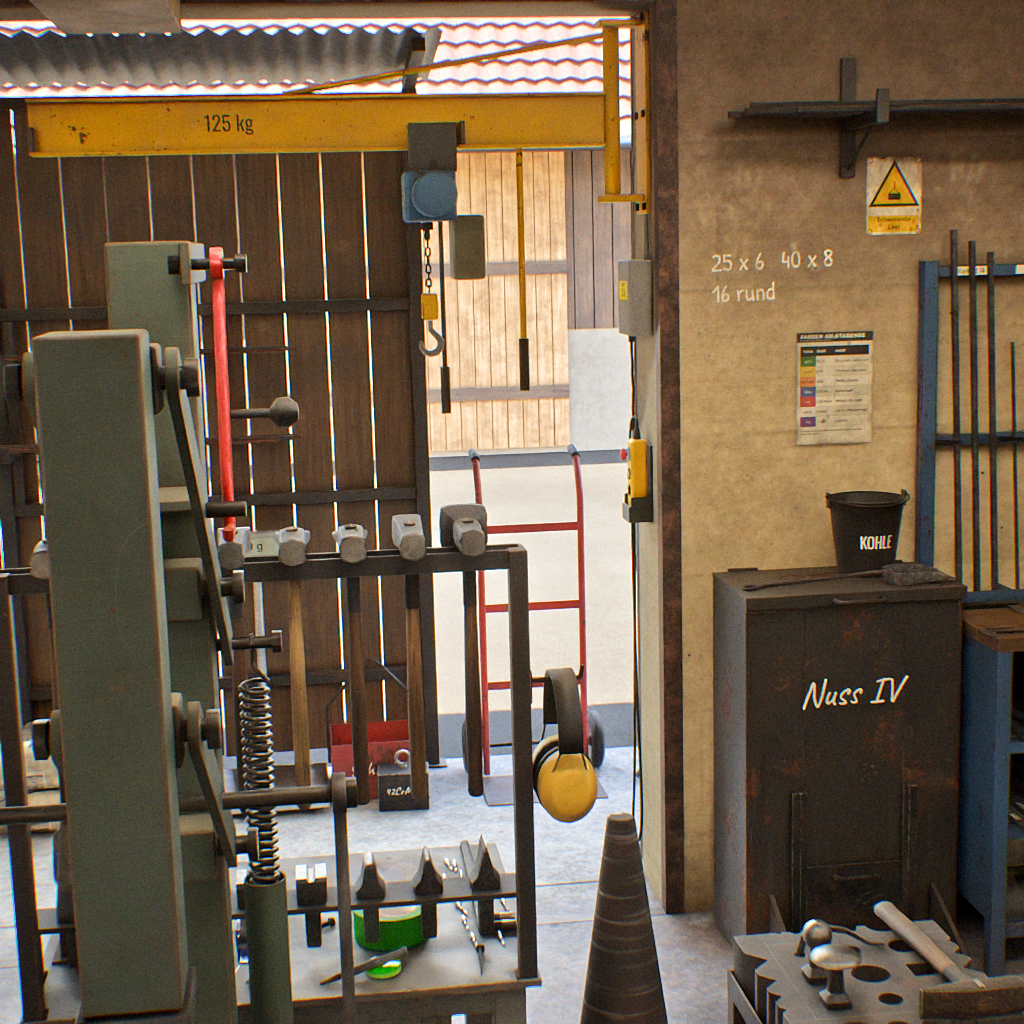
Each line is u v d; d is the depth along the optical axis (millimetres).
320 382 5561
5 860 4985
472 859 2605
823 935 2564
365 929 2267
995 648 3883
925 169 4211
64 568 1229
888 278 4245
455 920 2401
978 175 4232
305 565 2078
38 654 5583
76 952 2215
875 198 4204
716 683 4263
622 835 2515
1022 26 4184
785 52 4112
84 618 1237
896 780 4070
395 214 5503
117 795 1263
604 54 4199
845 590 3979
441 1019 2278
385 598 5715
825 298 4231
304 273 5494
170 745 1302
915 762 4069
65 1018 2123
